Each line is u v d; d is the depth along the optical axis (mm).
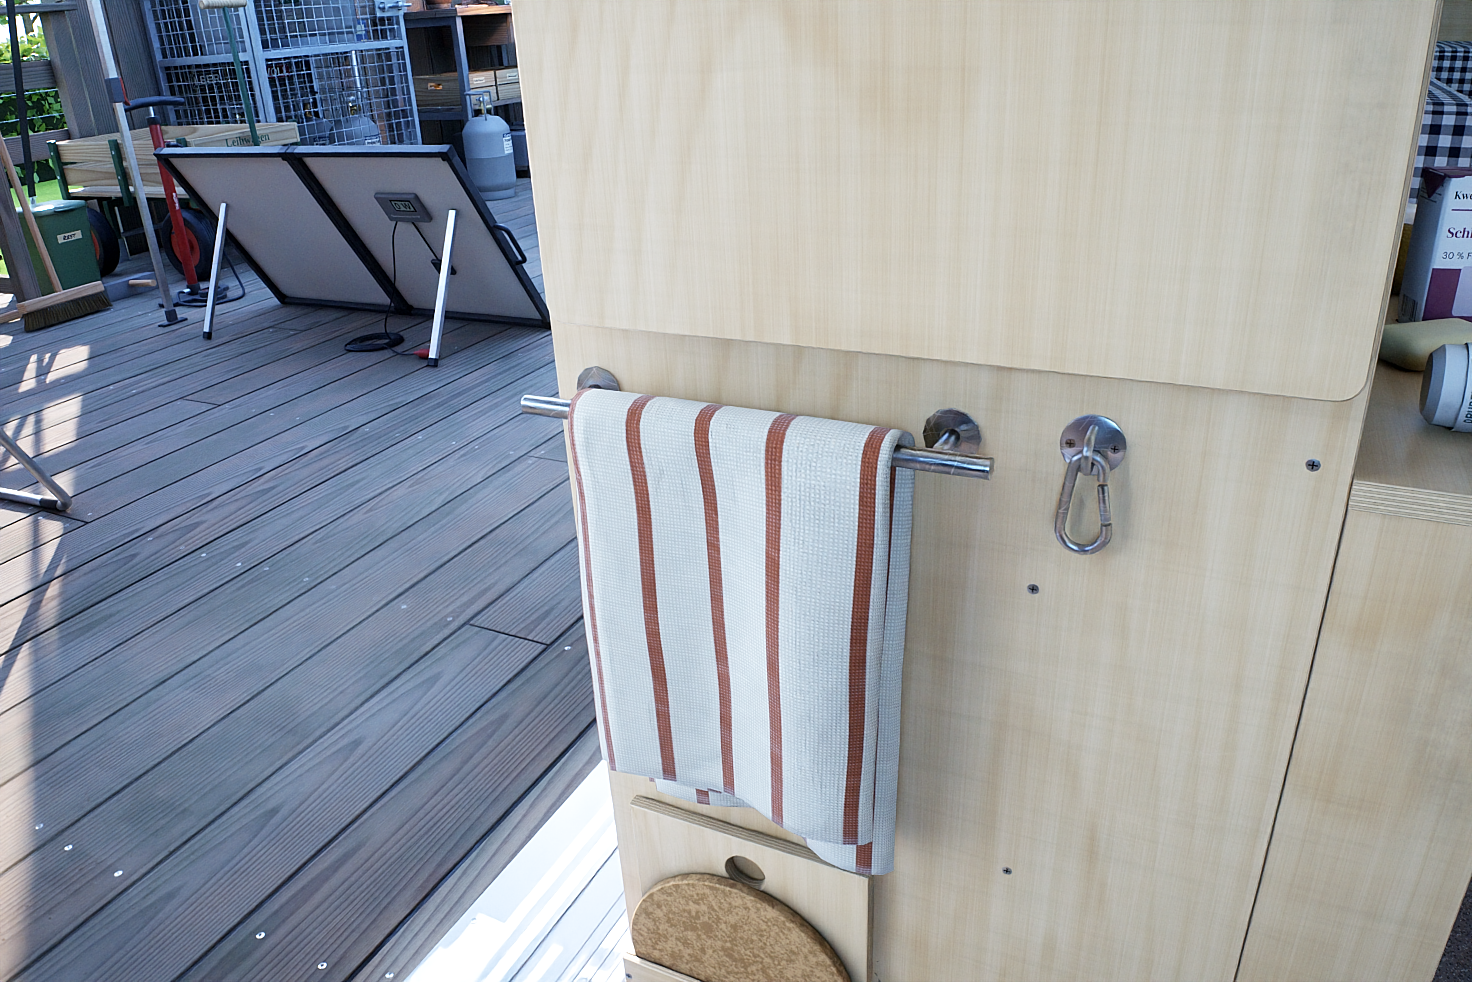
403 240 2824
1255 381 454
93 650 1488
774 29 486
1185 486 514
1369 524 483
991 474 518
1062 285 475
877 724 596
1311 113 404
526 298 2851
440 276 2629
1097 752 597
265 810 1165
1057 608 572
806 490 540
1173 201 440
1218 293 447
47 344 3070
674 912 789
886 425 574
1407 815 530
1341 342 433
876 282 515
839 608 558
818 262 524
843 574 550
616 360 637
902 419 568
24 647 1502
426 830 1128
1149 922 629
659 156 539
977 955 703
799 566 557
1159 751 579
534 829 1125
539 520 1814
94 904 1040
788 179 513
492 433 2202
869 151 490
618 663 658
